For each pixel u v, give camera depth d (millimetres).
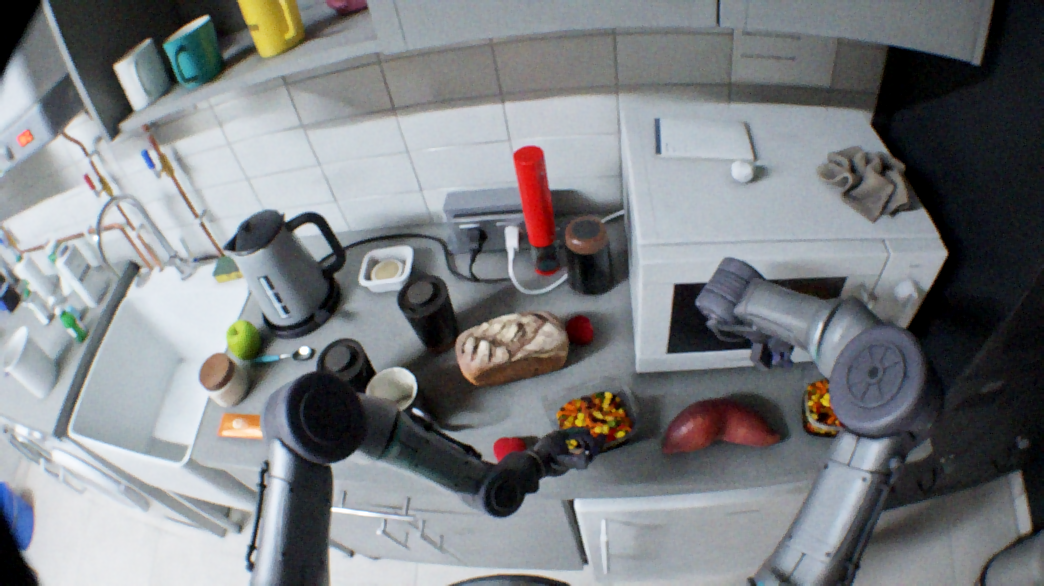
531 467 583
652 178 731
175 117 902
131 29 594
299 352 947
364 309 1002
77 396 998
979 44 432
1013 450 1031
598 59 838
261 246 835
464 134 970
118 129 611
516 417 821
